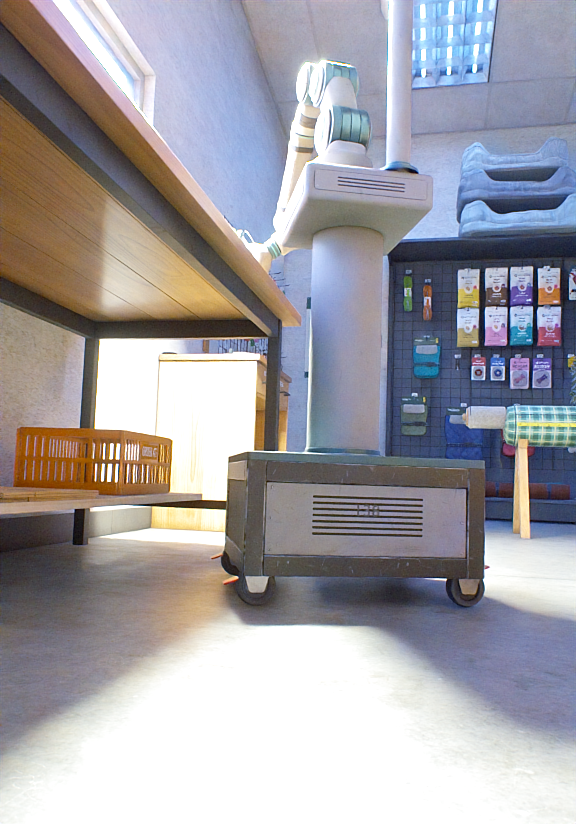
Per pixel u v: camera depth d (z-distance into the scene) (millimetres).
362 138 1629
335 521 1362
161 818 506
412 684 863
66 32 839
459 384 5419
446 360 5458
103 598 1370
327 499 1363
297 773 591
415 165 5694
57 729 671
